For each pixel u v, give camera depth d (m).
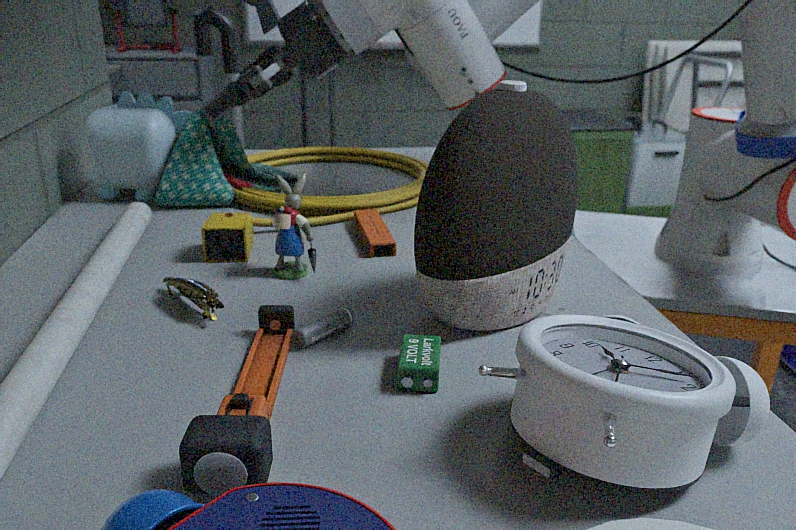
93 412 0.399
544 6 3.068
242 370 0.432
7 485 0.341
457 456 0.369
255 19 2.914
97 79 0.933
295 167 0.939
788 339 0.861
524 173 0.455
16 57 0.660
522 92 0.472
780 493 0.347
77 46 0.851
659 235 1.020
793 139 0.750
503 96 0.464
